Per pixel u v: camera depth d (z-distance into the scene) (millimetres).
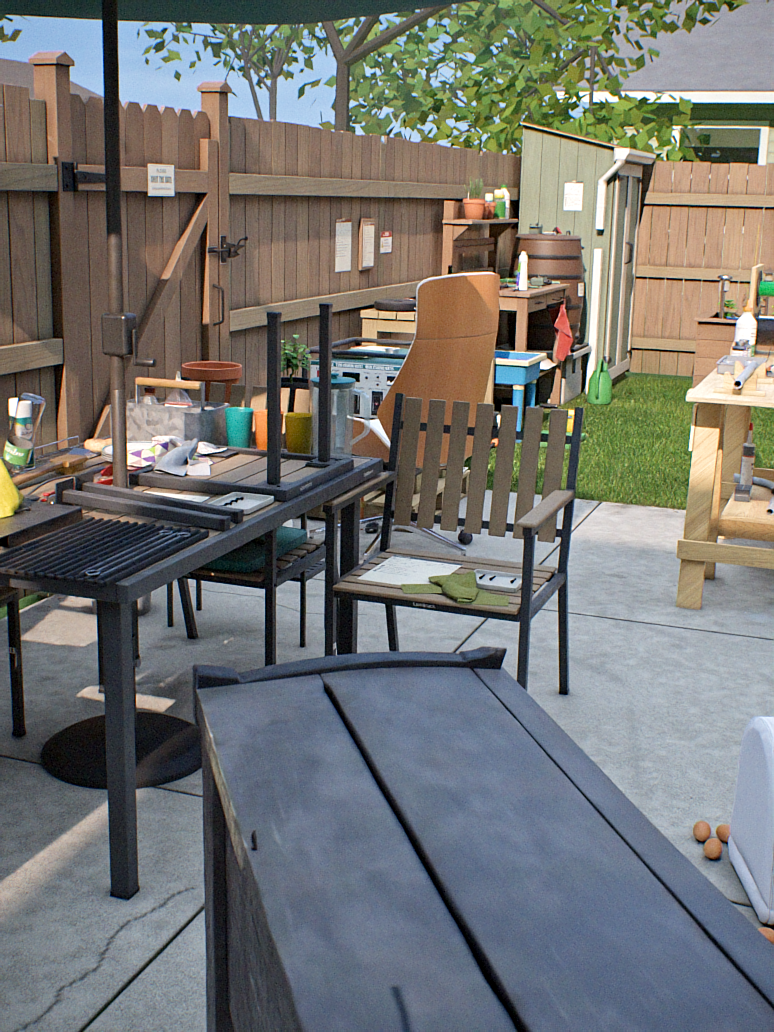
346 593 3545
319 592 4928
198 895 2785
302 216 6513
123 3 3700
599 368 9520
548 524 3753
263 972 1706
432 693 2118
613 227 9890
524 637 3389
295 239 6463
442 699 2094
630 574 5265
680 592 4849
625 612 4777
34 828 3057
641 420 8984
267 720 2022
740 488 5389
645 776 3416
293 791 1782
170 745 3417
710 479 4809
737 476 5725
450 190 8529
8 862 2899
